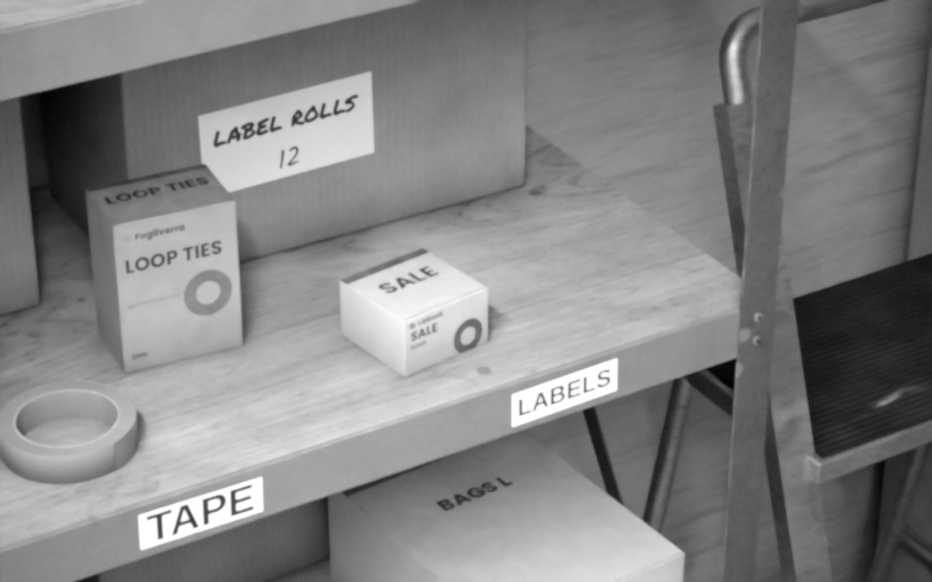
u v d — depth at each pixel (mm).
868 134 2699
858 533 3004
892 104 2698
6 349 1909
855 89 2656
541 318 1951
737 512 2071
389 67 2015
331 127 2012
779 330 2131
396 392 1854
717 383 2268
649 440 2729
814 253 2738
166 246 1840
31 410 1802
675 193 2581
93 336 1926
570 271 2018
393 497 2189
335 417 1824
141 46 1556
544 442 2642
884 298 2400
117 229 1814
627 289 1992
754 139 1885
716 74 2537
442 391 1855
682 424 2348
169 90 1916
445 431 1847
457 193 2113
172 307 1868
